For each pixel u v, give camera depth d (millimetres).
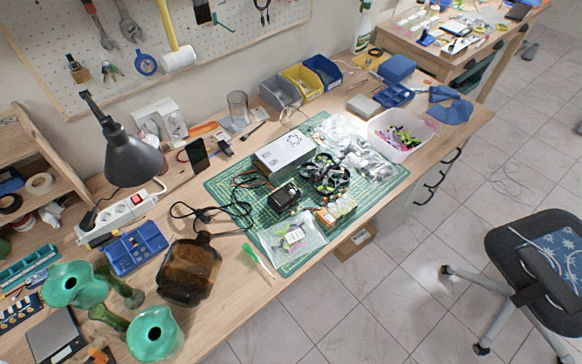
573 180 2055
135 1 870
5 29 733
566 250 1264
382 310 1567
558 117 2419
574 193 1994
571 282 1186
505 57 2091
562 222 1341
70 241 976
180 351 777
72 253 952
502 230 1321
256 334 1500
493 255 1274
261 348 1464
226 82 1283
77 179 1005
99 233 965
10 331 822
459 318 1545
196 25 1026
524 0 1780
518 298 1152
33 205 866
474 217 1887
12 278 883
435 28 1640
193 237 985
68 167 984
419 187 1470
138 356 680
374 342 1480
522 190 2007
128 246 963
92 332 821
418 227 1846
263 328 1516
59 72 858
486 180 2054
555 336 1399
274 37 1299
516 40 1994
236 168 1148
